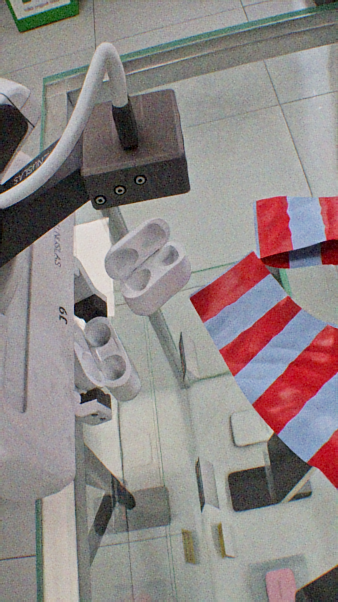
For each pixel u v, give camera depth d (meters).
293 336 0.370
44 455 0.284
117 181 0.244
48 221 0.271
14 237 0.278
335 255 0.424
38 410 0.298
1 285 0.301
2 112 0.267
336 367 0.351
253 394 0.374
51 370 0.319
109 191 0.248
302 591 0.601
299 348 0.364
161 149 0.238
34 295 0.331
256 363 0.382
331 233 0.410
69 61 2.330
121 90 0.223
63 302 0.352
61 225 0.381
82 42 2.387
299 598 0.608
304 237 0.418
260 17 2.208
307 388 0.355
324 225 0.419
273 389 0.367
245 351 0.395
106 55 0.209
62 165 0.255
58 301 0.348
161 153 0.237
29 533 1.346
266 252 0.425
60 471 0.291
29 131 0.280
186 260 0.423
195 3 2.358
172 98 0.254
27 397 0.294
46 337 0.326
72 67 2.302
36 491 0.294
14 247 0.284
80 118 0.222
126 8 2.456
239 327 0.408
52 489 0.293
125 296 0.412
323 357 0.353
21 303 0.322
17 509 1.385
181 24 2.294
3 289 0.299
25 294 0.328
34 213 0.266
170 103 0.253
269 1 2.255
